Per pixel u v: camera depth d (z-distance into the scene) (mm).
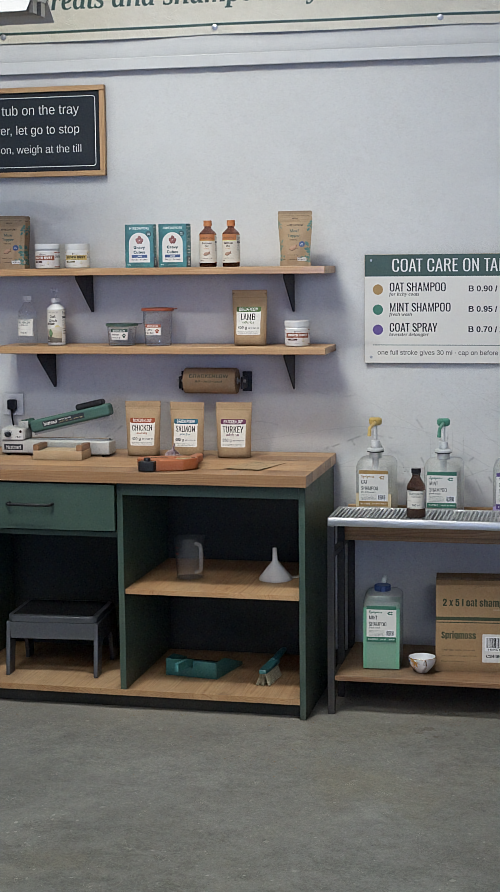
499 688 5116
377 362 5561
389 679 5199
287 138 5550
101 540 5888
